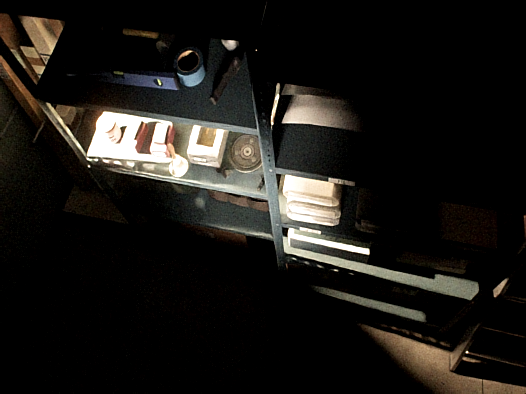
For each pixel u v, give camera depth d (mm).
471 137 1246
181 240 2547
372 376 2282
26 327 2582
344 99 1227
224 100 1451
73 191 2823
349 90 1001
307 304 2464
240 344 2414
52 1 1187
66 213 2693
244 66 1501
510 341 2285
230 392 2321
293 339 2396
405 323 2371
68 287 2655
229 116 1423
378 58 996
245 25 915
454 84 947
